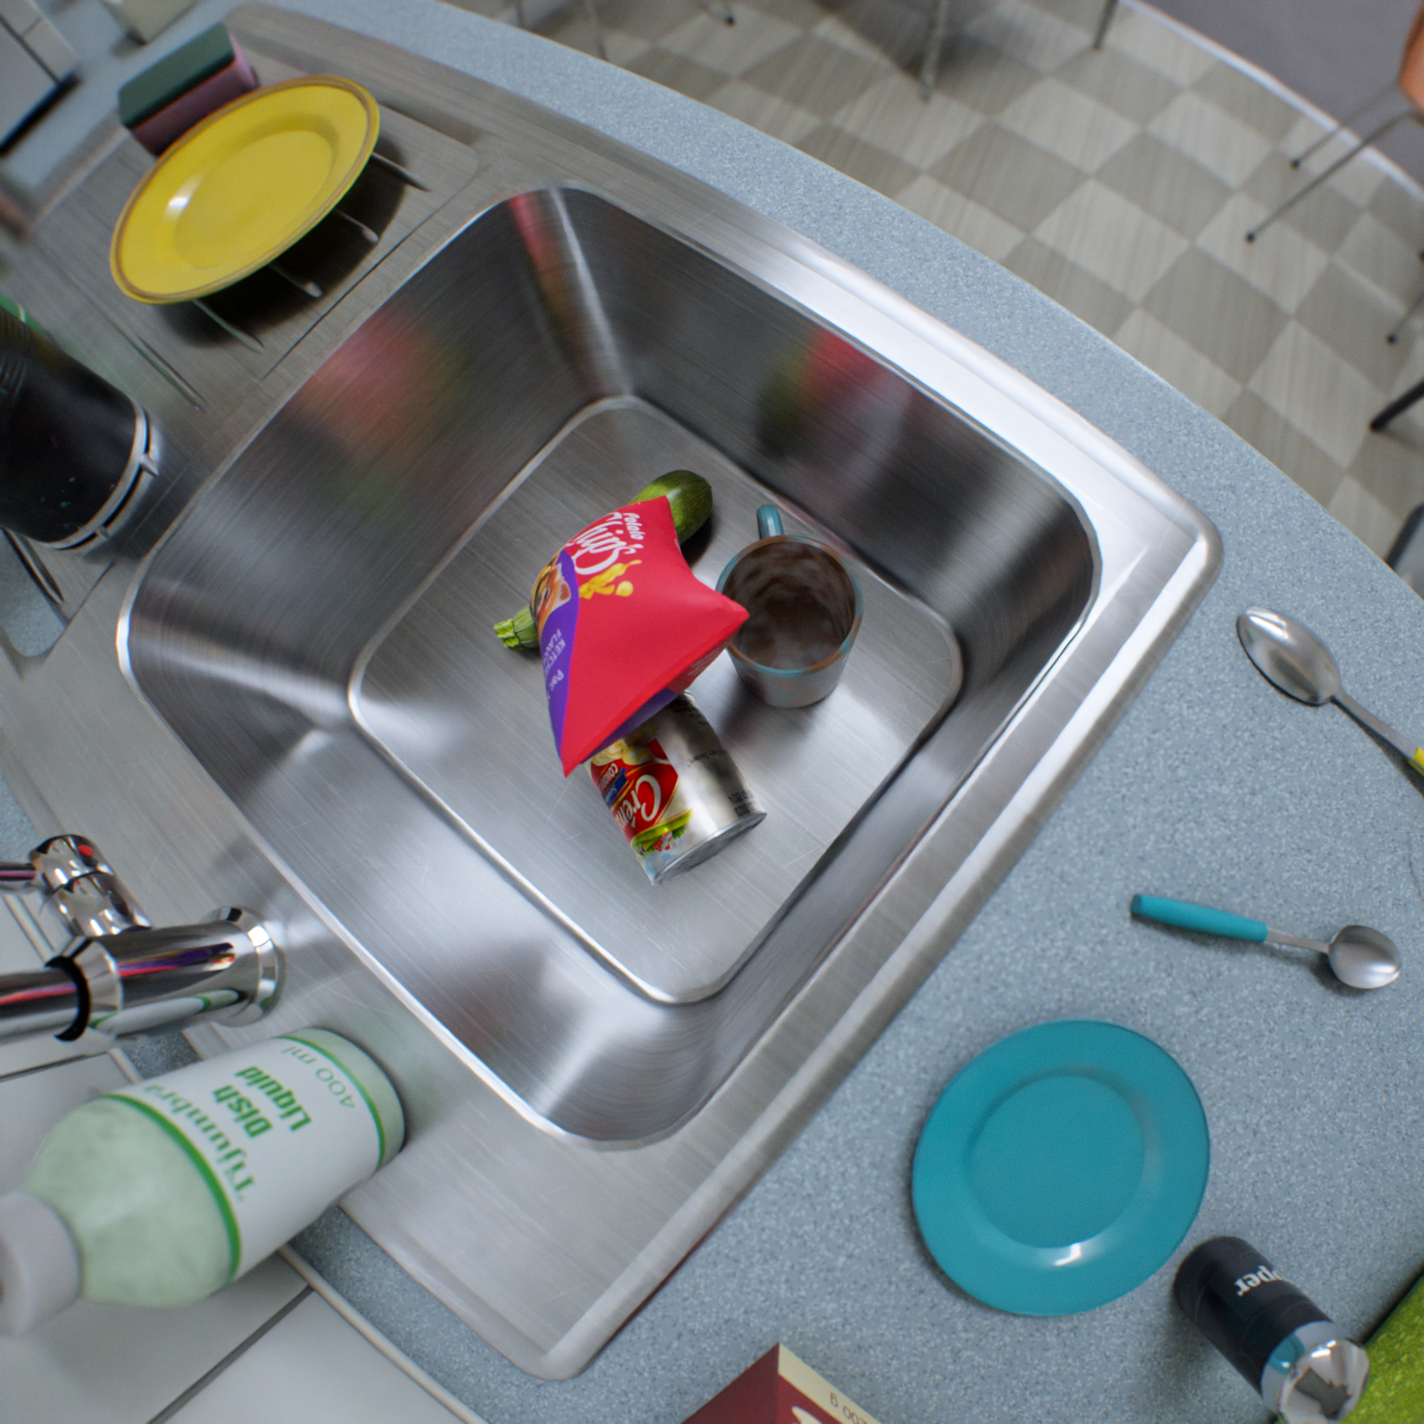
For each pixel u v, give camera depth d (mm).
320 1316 222
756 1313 235
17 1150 176
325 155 304
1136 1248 227
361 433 333
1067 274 1298
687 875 424
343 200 306
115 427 266
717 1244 238
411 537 414
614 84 310
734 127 303
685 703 380
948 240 292
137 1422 139
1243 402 1260
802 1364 230
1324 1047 245
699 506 421
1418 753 252
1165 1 1451
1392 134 1394
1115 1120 239
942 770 305
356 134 295
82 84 334
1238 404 1259
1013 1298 224
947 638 442
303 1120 191
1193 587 266
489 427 407
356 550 383
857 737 434
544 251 338
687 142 302
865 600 446
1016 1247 232
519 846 427
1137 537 270
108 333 299
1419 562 1080
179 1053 247
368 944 258
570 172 298
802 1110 241
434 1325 233
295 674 389
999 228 1314
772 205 295
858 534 428
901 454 329
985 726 288
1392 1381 197
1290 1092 243
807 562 373
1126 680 261
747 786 383
